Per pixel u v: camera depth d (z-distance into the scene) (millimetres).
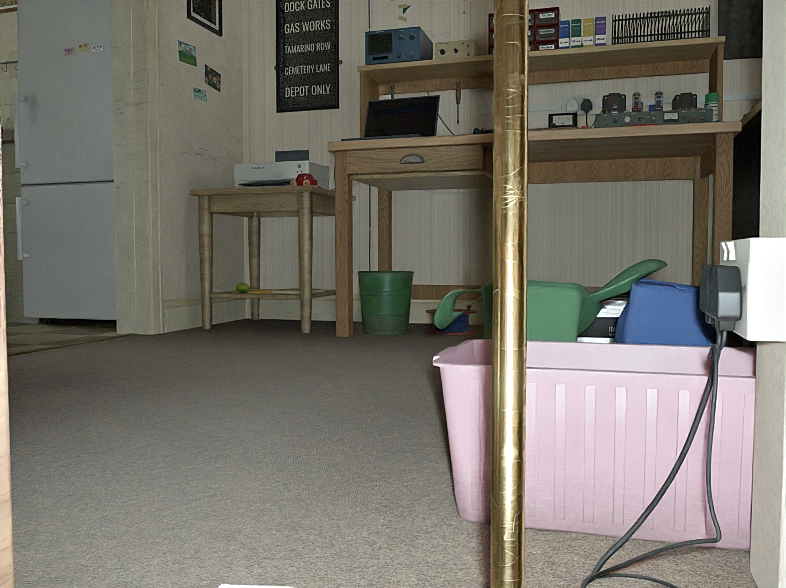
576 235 3090
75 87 3046
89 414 1406
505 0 422
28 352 2293
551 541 780
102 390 1658
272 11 3469
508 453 434
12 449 1148
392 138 2627
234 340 2640
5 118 3925
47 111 3097
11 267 3235
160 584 677
